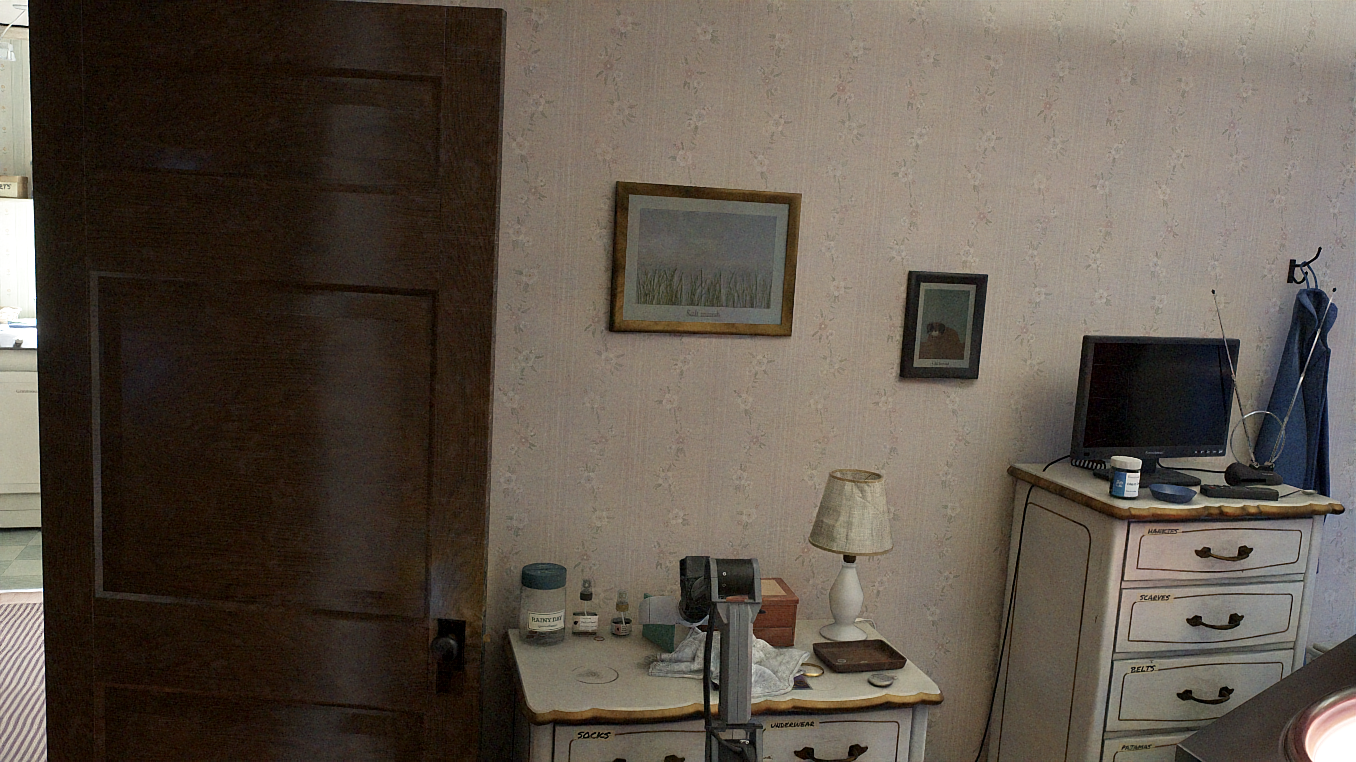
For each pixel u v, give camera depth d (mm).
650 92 2466
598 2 2405
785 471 2700
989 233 2754
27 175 6029
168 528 2188
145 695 2250
